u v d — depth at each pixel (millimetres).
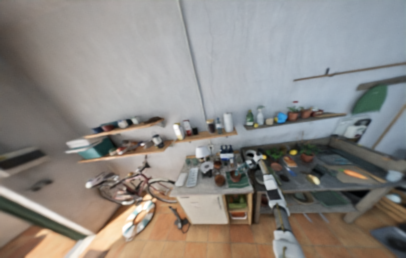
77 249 1346
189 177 1085
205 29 794
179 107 1128
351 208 989
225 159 1220
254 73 918
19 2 708
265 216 1276
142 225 1423
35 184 1060
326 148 1097
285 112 1074
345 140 982
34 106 1121
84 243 1395
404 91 911
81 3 771
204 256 1062
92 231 1430
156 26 805
